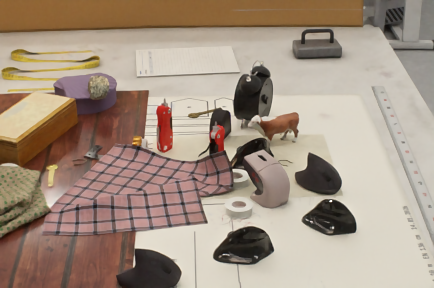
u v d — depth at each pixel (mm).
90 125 2109
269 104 2132
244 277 1553
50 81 2370
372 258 1606
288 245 1647
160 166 1925
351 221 1683
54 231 1673
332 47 2519
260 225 1711
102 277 1542
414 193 1822
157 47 2607
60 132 2051
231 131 2090
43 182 1853
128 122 2125
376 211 1758
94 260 1590
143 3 2716
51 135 2012
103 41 2657
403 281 1538
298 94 2292
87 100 2150
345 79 2389
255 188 1842
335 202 1656
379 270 1570
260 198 1774
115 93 2225
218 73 2416
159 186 1821
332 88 2331
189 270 1571
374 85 2353
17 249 1618
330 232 1675
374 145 2026
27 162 1935
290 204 1784
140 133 2071
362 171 1912
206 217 1737
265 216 1741
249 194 1819
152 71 2422
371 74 2424
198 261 1598
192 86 2337
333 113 2186
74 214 1720
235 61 2492
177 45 2623
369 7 2857
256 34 2714
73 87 2188
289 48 2604
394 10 5446
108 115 2162
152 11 2734
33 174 1845
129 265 1578
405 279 1544
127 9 2723
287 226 1708
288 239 1666
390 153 1991
